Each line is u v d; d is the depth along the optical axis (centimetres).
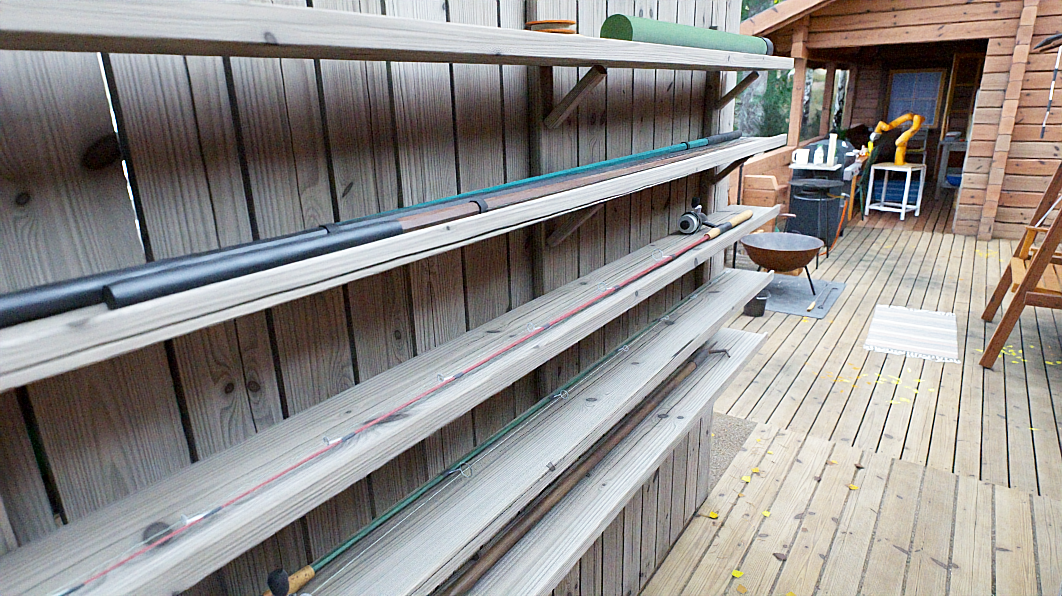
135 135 61.9
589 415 121.0
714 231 162.1
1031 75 610.9
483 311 112.7
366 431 74.2
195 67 65.6
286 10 52.7
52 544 56.6
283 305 78.6
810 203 640.0
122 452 65.5
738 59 147.2
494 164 108.8
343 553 86.3
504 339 100.7
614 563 182.8
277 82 73.4
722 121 200.1
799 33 695.5
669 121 166.4
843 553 223.6
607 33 114.2
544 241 120.1
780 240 522.7
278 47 55.0
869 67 1111.7
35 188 56.0
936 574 212.9
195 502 62.0
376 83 85.2
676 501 221.8
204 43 49.2
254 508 60.8
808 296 494.2
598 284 120.7
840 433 300.7
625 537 186.8
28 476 58.9
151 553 55.1
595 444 152.0
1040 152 622.6
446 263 102.5
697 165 136.1
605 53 96.8
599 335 152.1
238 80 69.5
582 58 91.7
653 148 161.3
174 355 68.7
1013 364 368.2
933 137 1088.6
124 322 46.1
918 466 272.9
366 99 84.2
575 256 136.6
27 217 55.8
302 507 62.2
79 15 41.0
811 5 655.3
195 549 53.7
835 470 271.7
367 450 68.3
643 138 155.2
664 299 183.0
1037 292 350.4
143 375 66.1
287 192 76.7
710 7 177.4
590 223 139.8
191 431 71.6
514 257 117.9
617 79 139.8
